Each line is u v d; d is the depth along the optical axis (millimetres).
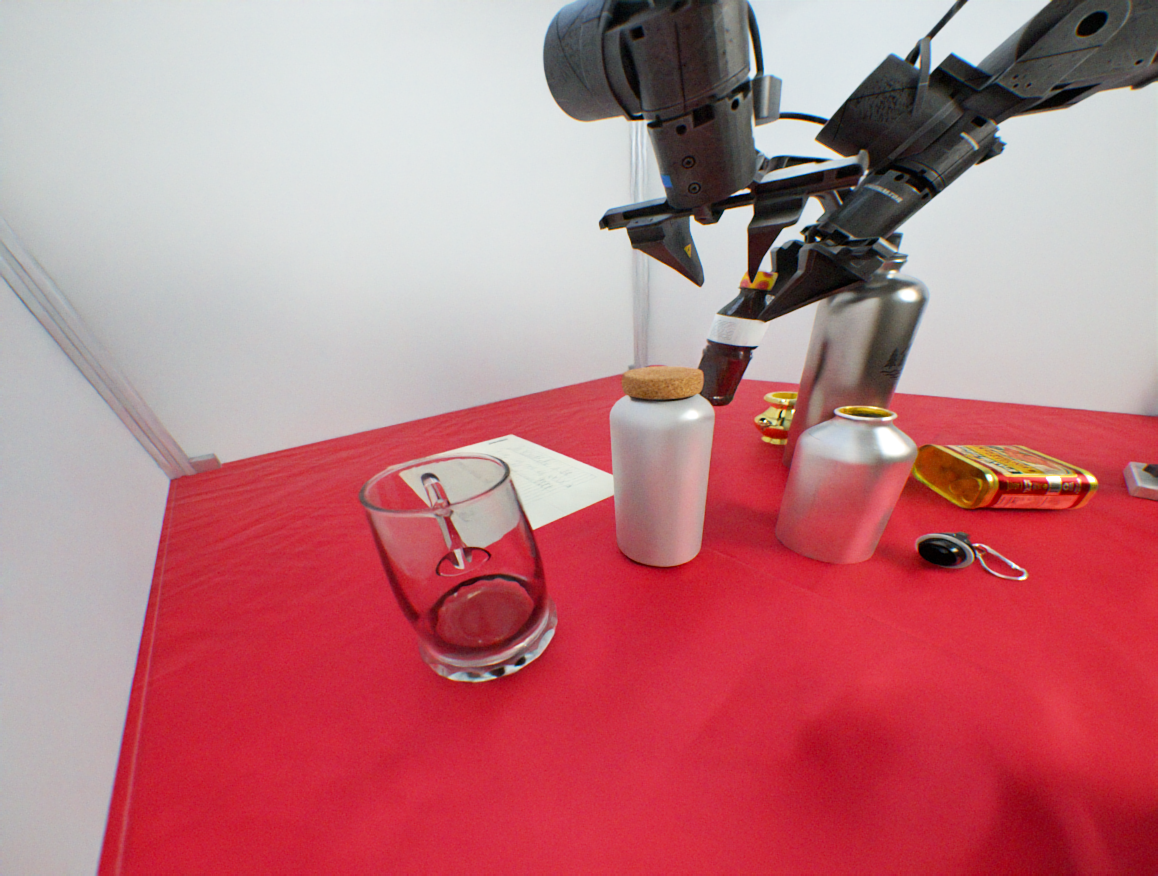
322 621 284
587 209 908
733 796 170
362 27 557
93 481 348
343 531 403
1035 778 170
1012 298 623
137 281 504
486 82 683
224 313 568
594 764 185
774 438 562
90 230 466
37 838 146
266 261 578
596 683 225
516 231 814
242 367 602
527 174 787
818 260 323
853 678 218
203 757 199
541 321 934
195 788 186
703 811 166
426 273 728
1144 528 328
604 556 337
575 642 253
